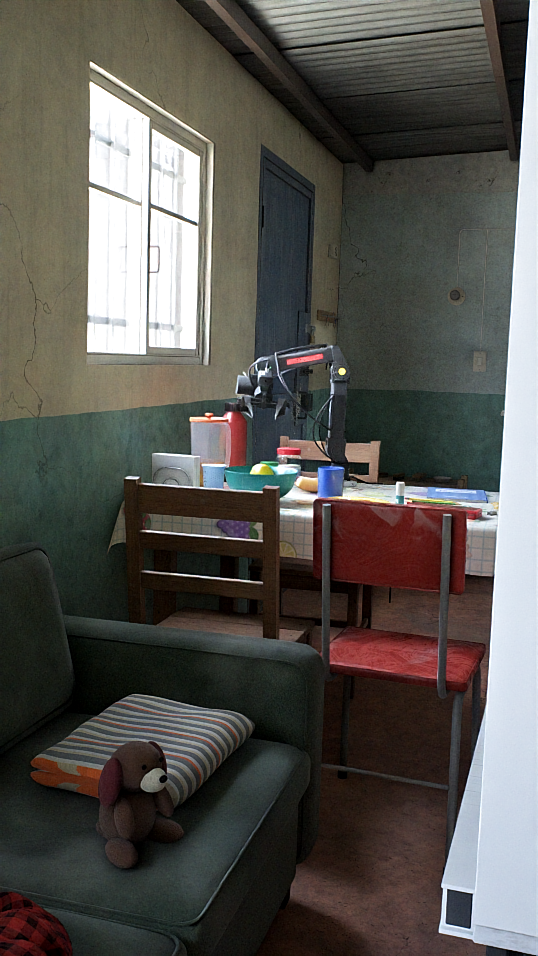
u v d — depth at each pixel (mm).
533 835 711
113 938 1262
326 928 2022
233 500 2300
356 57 3716
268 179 4177
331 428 3200
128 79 2766
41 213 2351
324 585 2273
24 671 1872
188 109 3212
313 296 5046
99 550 2778
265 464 2839
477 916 731
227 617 2731
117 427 2839
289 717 1985
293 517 2649
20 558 1960
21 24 2210
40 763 1681
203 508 2327
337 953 1938
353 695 3396
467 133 4965
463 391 5487
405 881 2214
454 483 5372
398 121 4681
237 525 2693
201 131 3341
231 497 2299
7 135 2183
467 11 3278
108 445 2789
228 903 1439
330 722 3167
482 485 5515
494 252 5355
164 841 1504
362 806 2580
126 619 2997
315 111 4198
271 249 4264
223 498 2306
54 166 2393
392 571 2234
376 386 5627
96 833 1550
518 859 716
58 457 2509
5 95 2165
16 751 1857
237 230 3787
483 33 3452
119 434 2855
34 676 1900
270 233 4234
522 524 689
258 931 1738
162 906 1363
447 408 5524
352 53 3653
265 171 4086
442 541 2152
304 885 2184
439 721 3206
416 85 4102
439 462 5571
